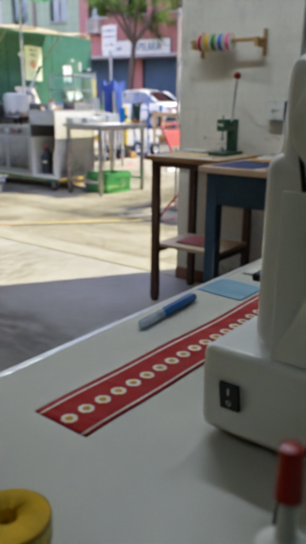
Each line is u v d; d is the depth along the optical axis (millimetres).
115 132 9060
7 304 2908
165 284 3257
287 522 200
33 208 5502
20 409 481
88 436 444
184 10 2979
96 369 554
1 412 476
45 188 6765
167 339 626
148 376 540
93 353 589
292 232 372
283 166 382
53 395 504
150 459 416
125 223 4880
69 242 4198
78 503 371
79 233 4488
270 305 410
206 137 3064
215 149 3047
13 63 10682
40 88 11284
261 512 365
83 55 12032
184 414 476
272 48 2745
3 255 3823
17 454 421
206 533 347
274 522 317
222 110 2973
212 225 2402
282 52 2720
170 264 3638
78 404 489
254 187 2252
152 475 399
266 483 392
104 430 452
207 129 3050
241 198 2297
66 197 6156
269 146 2861
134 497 377
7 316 2747
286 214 371
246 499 376
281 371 395
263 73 2798
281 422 403
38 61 11130
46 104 7145
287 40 2694
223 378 425
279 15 2691
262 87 2816
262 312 417
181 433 449
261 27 2755
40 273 3435
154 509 366
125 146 10471
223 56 2904
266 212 400
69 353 588
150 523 354
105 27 12098
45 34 11105
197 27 2955
